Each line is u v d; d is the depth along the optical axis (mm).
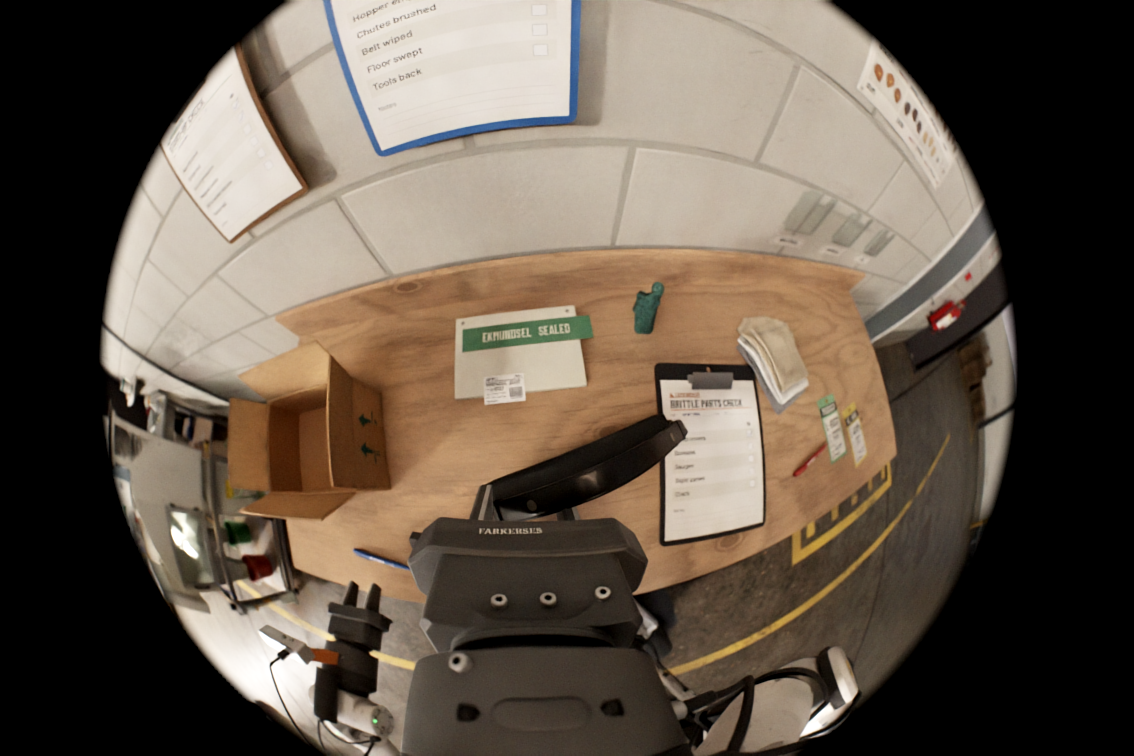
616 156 299
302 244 313
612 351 514
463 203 346
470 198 340
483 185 323
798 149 233
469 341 507
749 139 245
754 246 471
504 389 475
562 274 510
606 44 149
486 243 431
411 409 475
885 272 493
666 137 266
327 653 133
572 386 480
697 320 539
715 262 500
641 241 463
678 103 215
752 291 571
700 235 448
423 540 111
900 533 885
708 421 462
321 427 452
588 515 415
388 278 461
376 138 195
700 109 218
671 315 542
